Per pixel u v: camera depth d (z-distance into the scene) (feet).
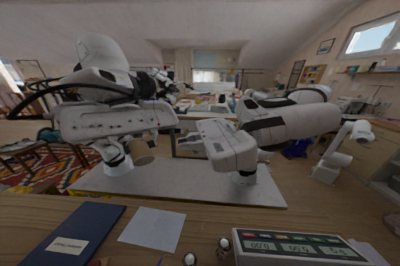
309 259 1.088
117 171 2.972
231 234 1.461
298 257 1.102
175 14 8.698
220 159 0.615
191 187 2.735
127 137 2.716
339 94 8.137
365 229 3.592
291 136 0.861
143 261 1.238
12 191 2.473
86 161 5.655
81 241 1.331
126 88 0.880
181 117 4.236
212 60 15.782
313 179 5.313
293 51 12.432
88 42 0.866
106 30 10.472
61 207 1.720
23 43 12.714
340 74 8.153
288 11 8.170
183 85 9.309
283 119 0.822
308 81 10.400
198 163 3.481
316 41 10.206
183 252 1.306
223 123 1.023
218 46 13.812
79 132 0.729
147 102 0.956
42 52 14.309
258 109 0.886
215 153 0.654
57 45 12.849
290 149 6.434
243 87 17.214
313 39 10.469
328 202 4.348
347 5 7.636
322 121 0.828
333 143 4.446
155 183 2.819
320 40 9.833
